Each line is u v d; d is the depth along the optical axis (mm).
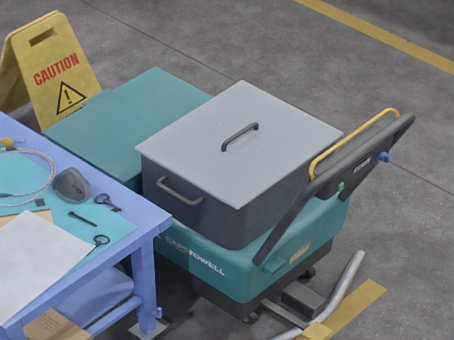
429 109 3863
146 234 2463
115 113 3036
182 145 2717
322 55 4061
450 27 4199
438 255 3385
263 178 2643
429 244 3416
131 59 4019
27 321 2313
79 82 3479
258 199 2634
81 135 2970
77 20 4176
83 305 2797
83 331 2725
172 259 3000
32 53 3289
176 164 2670
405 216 3498
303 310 3123
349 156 2366
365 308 3233
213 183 2627
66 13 4205
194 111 2807
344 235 3434
